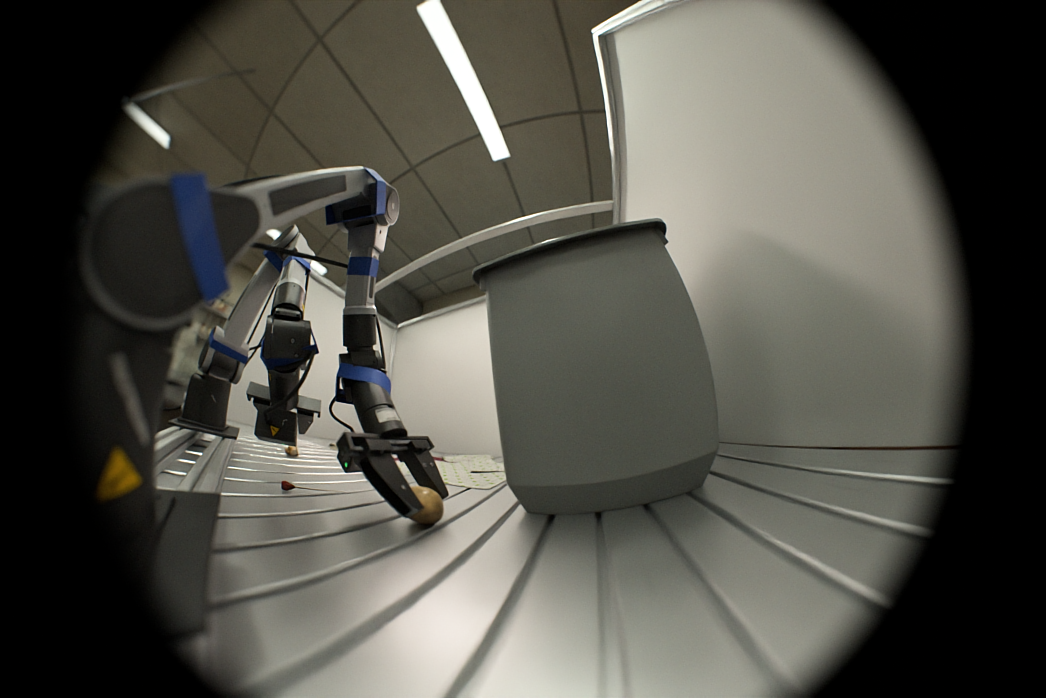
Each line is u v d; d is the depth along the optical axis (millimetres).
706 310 259
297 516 64
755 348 140
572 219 1516
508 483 202
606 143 819
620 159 353
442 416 861
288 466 152
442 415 862
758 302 124
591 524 138
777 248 70
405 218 1327
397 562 71
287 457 185
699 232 212
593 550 93
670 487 135
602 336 212
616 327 208
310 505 93
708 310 252
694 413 144
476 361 905
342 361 210
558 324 237
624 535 101
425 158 888
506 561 94
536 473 194
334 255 1419
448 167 998
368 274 227
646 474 147
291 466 159
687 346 166
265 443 186
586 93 496
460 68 333
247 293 130
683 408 151
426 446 232
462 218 1451
